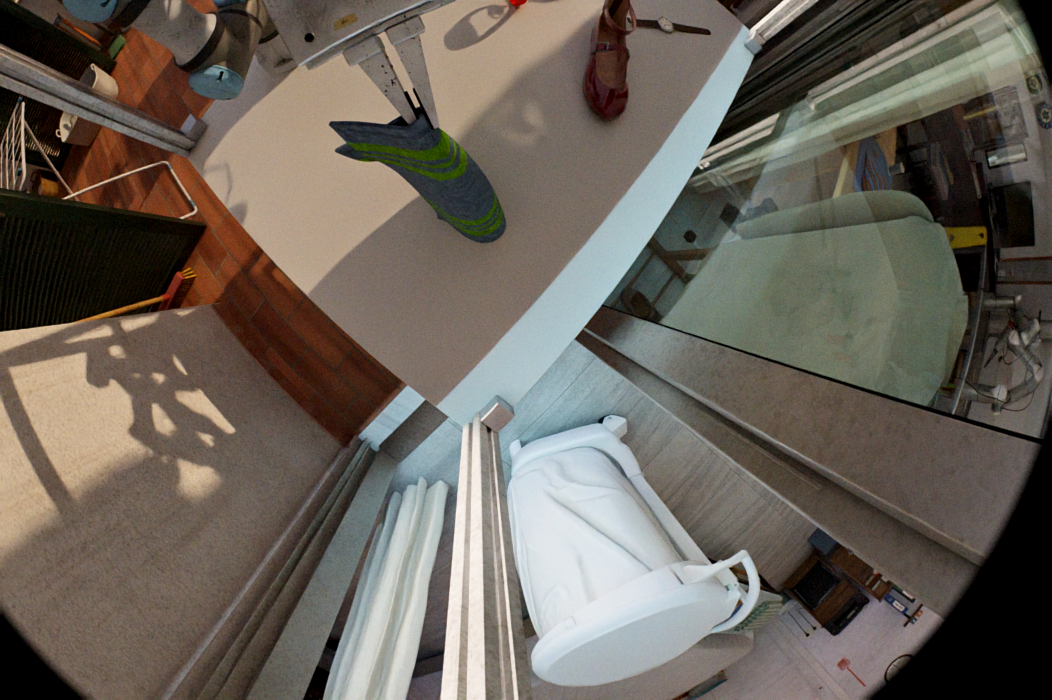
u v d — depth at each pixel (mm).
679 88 511
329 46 163
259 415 916
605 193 504
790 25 474
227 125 510
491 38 514
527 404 1192
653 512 726
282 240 502
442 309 498
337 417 1190
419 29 171
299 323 1204
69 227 528
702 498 1166
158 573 238
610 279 499
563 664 293
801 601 778
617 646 293
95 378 450
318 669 731
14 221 305
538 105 509
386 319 497
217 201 1223
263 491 669
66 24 783
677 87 511
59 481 187
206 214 1221
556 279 499
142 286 1011
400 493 1177
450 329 497
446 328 497
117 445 392
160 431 540
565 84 510
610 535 555
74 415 327
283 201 504
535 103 509
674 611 298
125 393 516
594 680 287
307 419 1099
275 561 472
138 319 730
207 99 1243
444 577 1155
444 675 91
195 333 944
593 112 509
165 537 325
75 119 1041
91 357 474
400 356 495
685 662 595
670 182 504
